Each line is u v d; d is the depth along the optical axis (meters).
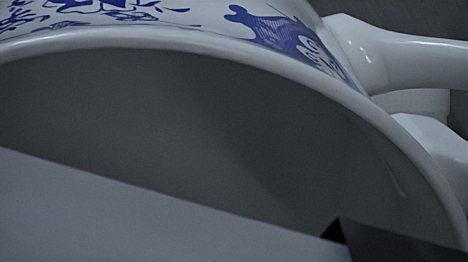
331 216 0.166
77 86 0.181
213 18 0.117
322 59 0.123
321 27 0.149
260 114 0.183
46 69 0.178
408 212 0.132
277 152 0.183
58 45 0.101
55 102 0.182
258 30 0.118
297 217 0.176
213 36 0.104
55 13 0.115
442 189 0.114
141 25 0.107
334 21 0.162
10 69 0.176
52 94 0.181
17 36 0.107
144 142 0.188
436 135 0.133
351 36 0.160
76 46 0.102
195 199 0.189
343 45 0.158
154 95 0.183
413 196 0.124
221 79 0.182
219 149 0.188
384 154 0.121
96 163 0.188
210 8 0.120
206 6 0.120
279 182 0.182
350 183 0.159
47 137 0.184
